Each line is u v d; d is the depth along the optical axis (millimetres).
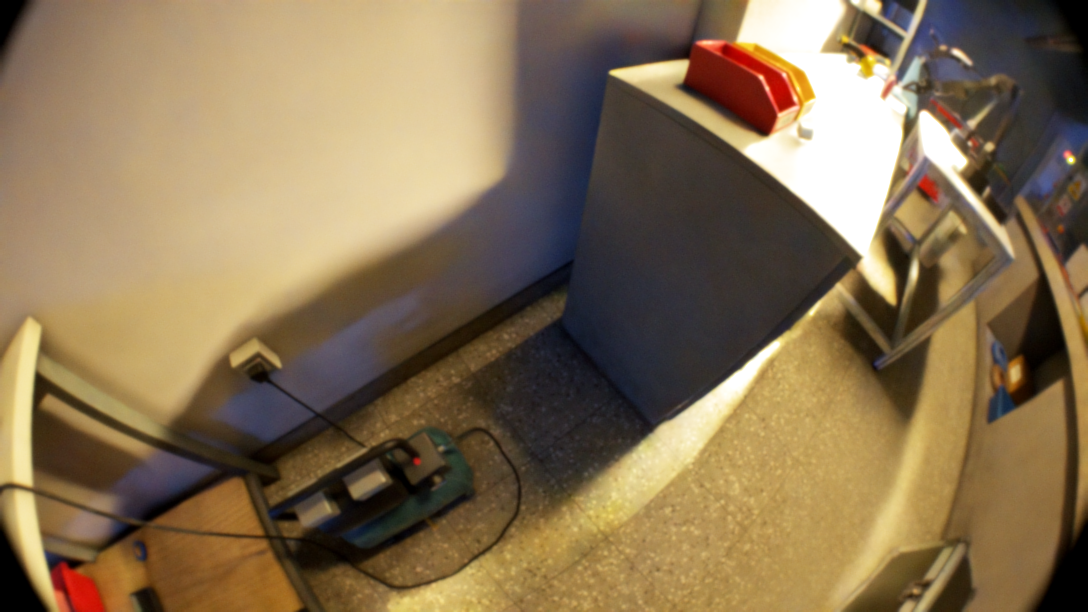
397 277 706
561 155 767
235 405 586
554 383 1038
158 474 477
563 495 855
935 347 1136
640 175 560
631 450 931
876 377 1054
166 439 401
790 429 956
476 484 859
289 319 572
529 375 1048
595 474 891
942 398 969
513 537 783
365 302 690
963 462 755
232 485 612
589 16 520
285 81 315
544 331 1132
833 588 612
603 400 1014
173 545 446
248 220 399
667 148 485
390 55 385
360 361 810
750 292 487
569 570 735
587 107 701
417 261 714
